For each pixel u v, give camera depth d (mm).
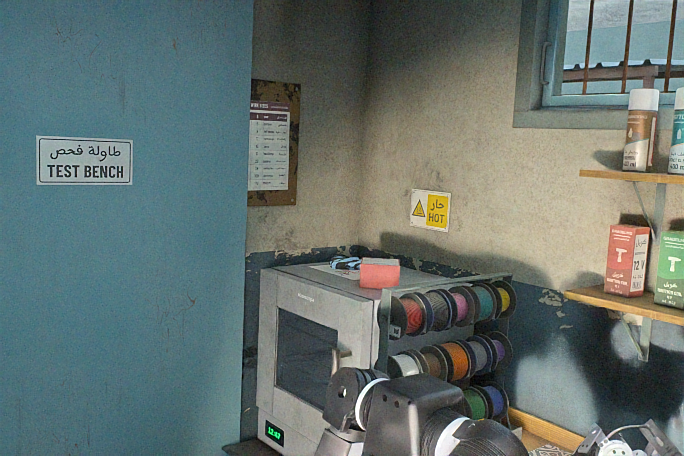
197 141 2049
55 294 1839
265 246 2312
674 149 1508
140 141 1936
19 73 1713
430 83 2249
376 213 2485
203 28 2015
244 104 2135
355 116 2492
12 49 1696
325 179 2440
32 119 1746
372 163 2492
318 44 2346
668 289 1524
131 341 1995
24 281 1784
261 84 2214
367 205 2523
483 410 1844
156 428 2082
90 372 1928
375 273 1939
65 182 1818
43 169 1778
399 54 2359
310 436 1994
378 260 2006
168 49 1954
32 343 1816
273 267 2196
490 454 955
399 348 1888
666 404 1670
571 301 1866
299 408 2033
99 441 1971
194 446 2176
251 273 2290
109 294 1934
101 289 1918
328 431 1220
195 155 2050
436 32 2219
